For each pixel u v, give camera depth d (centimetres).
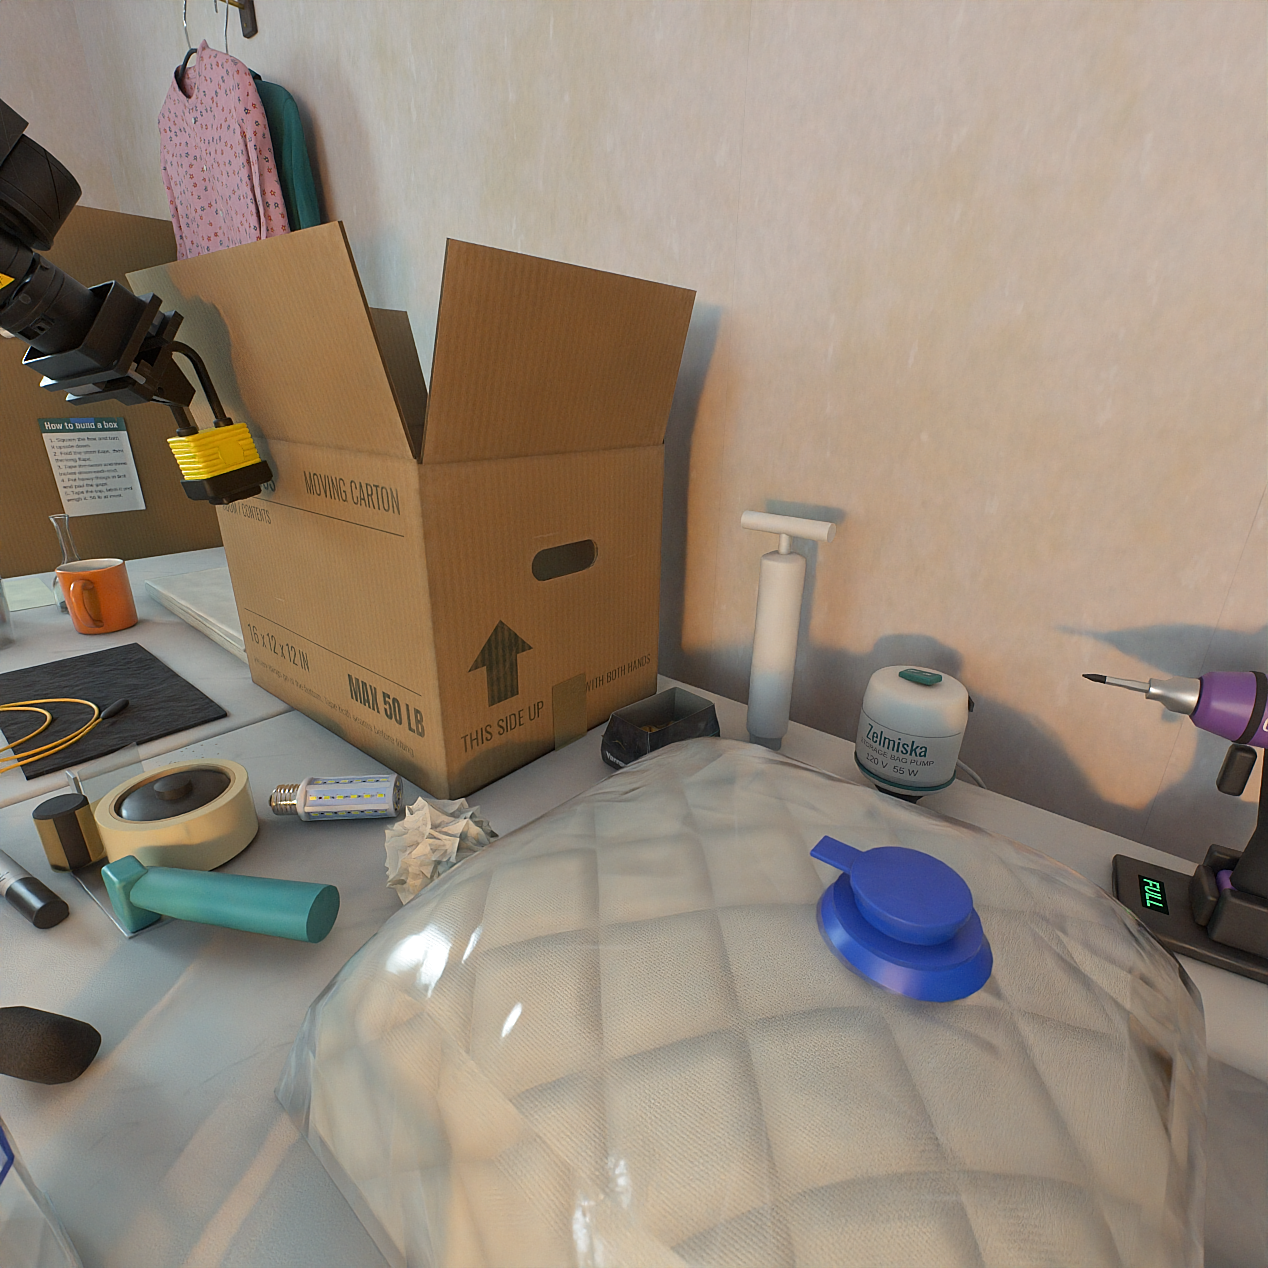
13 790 60.1
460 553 53.0
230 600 103.3
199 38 138.7
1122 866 51.7
